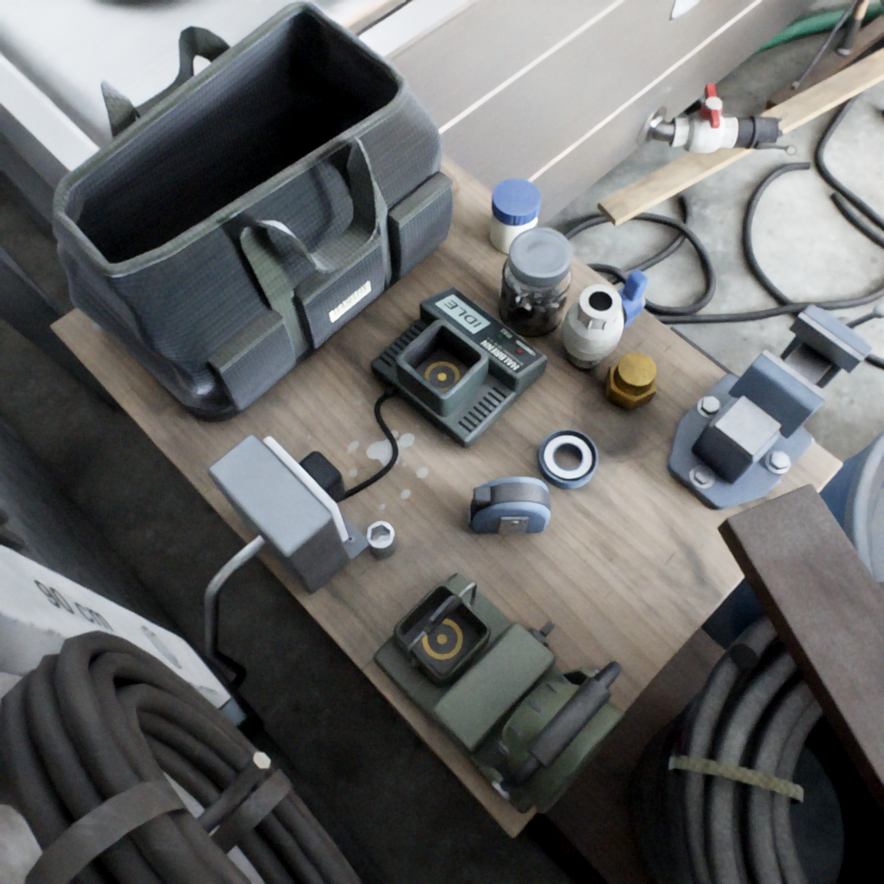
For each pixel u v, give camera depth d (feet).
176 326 2.014
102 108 2.666
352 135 2.132
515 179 2.611
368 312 2.641
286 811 0.865
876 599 1.609
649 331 2.611
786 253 5.775
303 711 4.425
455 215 2.815
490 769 1.818
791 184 6.052
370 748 4.344
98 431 5.158
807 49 6.680
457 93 3.571
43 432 5.154
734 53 5.698
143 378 2.533
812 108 5.887
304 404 2.494
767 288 5.604
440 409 2.343
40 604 0.953
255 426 2.461
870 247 5.800
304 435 2.448
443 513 2.341
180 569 4.769
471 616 2.059
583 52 4.137
